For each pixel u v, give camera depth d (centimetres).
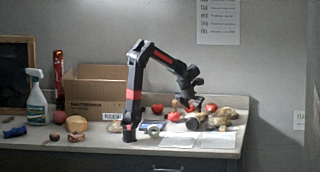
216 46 415.8
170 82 424.8
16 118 413.9
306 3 402.5
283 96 417.1
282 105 418.5
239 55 415.1
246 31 411.2
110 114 405.5
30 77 413.6
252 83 417.9
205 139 379.5
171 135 385.5
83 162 444.9
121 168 378.7
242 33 411.8
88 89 402.4
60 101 423.0
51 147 377.2
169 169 371.4
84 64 427.1
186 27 415.6
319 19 204.4
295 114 418.4
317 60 209.5
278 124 421.6
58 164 447.7
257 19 408.7
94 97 404.1
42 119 401.4
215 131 390.5
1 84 419.8
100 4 419.5
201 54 418.1
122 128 379.1
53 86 435.8
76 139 379.5
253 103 420.7
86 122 395.9
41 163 449.2
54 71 419.7
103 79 425.7
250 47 413.1
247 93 419.8
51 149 377.4
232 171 369.8
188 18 414.2
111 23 421.3
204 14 412.1
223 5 409.3
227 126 395.7
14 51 413.7
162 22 416.9
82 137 381.6
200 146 372.0
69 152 381.3
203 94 422.5
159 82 425.7
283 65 412.8
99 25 422.6
